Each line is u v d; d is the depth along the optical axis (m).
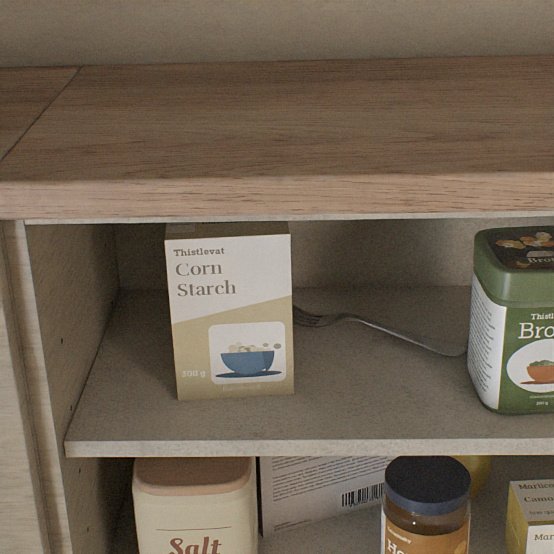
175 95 0.822
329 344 0.907
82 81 0.876
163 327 0.947
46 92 0.844
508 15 0.907
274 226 0.783
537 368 0.772
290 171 0.639
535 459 1.071
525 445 0.766
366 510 1.002
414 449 0.771
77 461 0.829
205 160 0.665
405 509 0.853
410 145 0.681
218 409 0.814
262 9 0.912
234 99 0.805
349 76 0.862
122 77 0.885
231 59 0.933
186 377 0.818
